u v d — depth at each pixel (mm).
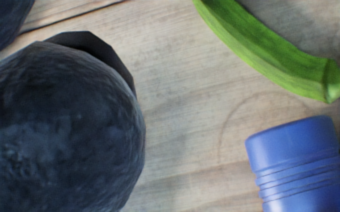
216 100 486
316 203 407
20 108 63
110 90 66
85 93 64
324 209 407
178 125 501
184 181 498
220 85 484
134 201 519
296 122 413
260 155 418
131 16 522
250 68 473
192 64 496
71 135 63
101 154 64
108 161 64
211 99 488
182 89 499
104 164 64
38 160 62
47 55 66
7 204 63
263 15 469
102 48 72
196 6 487
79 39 71
